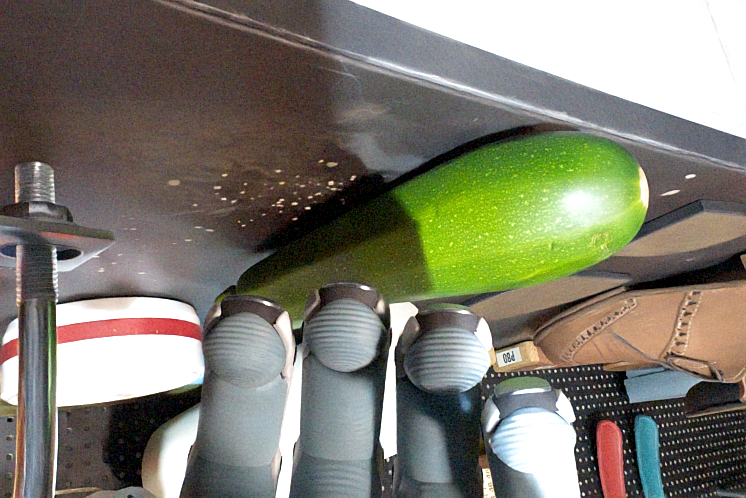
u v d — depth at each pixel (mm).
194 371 360
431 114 214
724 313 489
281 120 202
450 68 203
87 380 397
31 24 148
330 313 102
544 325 592
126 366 324
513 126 233
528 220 203
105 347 323
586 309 552
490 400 95
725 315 488
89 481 524
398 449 125
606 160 200
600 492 884
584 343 562
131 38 157
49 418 180
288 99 191
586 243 203
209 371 119
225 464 123
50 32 151
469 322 98
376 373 122
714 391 702
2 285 297
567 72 275
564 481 108
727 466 1091
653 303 522
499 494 112
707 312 496
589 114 247
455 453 119
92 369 318
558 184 199
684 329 506
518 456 91
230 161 221
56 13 146
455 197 217
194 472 123
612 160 200
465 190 215
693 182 323
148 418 564
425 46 199
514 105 221
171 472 469
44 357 184
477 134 233
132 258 292
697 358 506
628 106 269
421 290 242
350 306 102
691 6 365
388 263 241
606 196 198
